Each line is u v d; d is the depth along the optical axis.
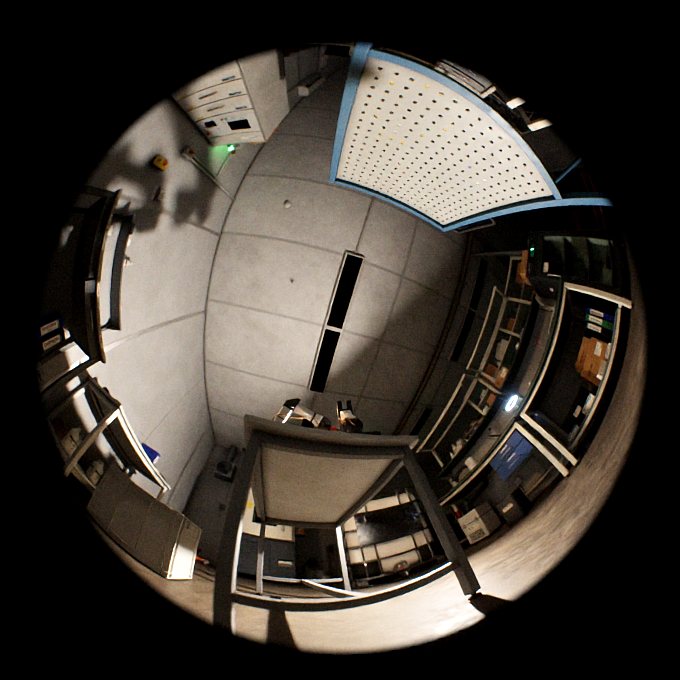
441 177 0.375
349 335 2.841
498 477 1.122
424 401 3.564
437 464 4.684
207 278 2.128
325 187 1.983
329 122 1.365
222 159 0.986
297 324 2.675
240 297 2.404
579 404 0.377
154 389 1.308
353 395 3.233
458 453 1.641
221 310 2.415
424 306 2.834
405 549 0.889
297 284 2.475
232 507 0.257
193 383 2.319
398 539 1.029
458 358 3.264
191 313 1.968
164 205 0.699
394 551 0.890
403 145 0.285
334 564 1.492
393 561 0.771
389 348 3.009
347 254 2.375
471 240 2.215
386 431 3.711
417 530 1.076
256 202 1.915
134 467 0.613
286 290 2.482
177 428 1.787
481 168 0.225
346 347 2.902
